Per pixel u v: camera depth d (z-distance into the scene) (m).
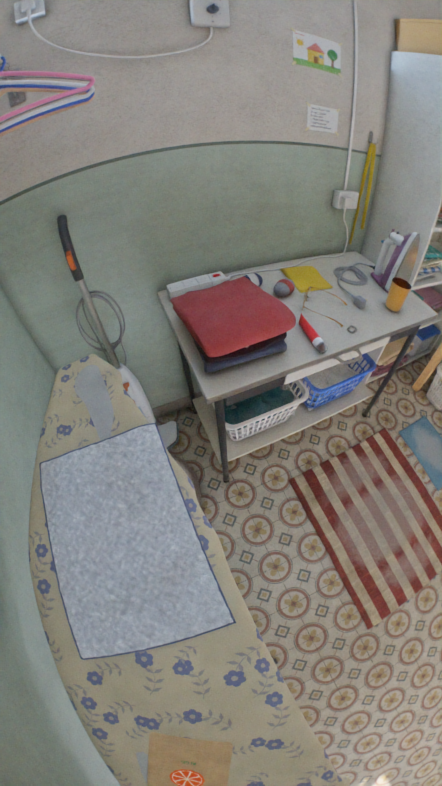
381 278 0.986
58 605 0.332
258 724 0.209
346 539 1.123
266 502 1.278
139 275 0.916
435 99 0.382
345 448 1.415
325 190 0.879
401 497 1.206
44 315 0.860
